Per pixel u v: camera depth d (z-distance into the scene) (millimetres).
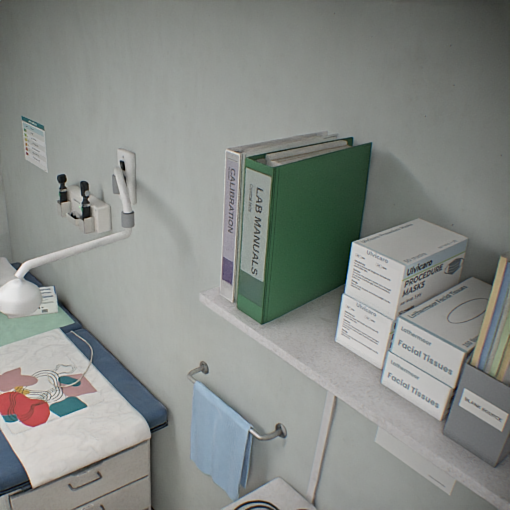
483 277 955
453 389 775
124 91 1858
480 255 951
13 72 2685
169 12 1545
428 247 887
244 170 983
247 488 1810
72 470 1882
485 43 841
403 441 784
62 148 2399
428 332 787
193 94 1552
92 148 2159
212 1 1384
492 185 899
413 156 1023
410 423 795
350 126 1133
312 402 1442
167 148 1729
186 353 1936
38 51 2373
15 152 2927
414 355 815
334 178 1028
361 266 906
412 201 1051
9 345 2468
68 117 2274
